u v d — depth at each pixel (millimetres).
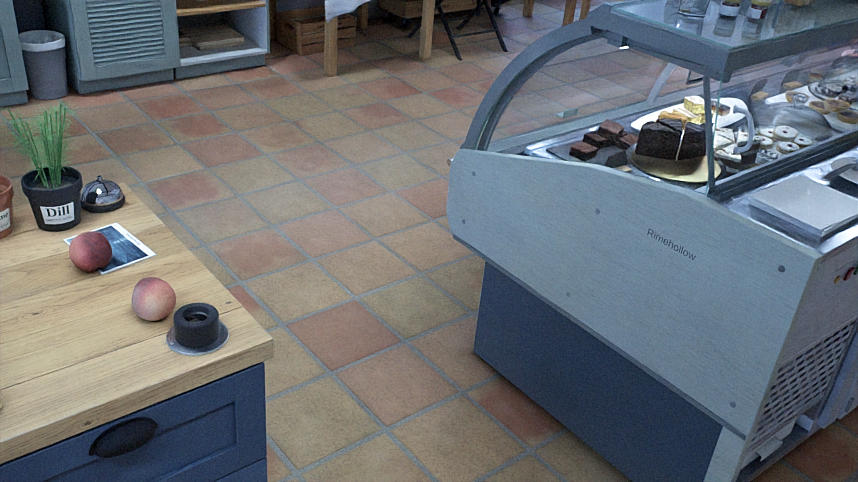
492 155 2436
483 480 2314
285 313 2903
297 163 3925
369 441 2406
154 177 3689
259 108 4458
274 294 2996
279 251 3247
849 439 2581
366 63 5218
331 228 3430
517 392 2641
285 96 4641
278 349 2731
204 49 4850
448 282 3153
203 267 1509
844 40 2099
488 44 5755
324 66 4954
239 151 3986
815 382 2239
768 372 1885
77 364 1259
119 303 1397
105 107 4303
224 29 5071
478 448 2415
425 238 3421
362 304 2989
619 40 2022
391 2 5868
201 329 1291
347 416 2486
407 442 2413
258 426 1421
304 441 2385
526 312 2503
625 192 2072
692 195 1929
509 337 2603
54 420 1157
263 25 4901
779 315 1823
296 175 3818
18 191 3487
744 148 1906
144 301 1328
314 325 2856
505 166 2402
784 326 1821
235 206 3525
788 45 1929
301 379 2612
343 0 4738
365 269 3184
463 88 4972
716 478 2091
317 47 5281
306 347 2754
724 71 1805
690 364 2057
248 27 5058
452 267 3247
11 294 1396
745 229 1831
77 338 1311
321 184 3760
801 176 2018
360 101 4661
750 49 1831
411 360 2736
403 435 2436
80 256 1432
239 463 1433
